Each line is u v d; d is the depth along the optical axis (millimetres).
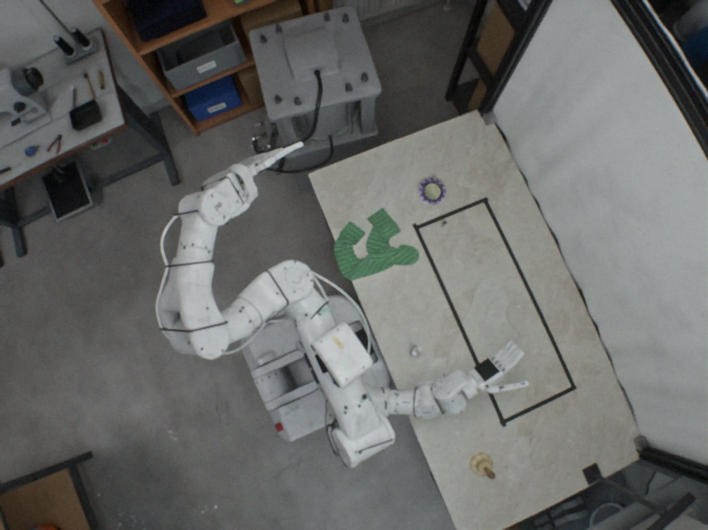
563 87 1216
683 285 1052
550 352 1548
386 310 1581
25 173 1693
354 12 1694
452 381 1315
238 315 996
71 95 1744
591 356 1543
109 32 1875
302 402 1884
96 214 2440
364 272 1598
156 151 2503
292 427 1866
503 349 1362
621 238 1229
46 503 1966
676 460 1282
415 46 2606
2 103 1547
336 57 1591
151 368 2284
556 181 1460
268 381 1903
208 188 983
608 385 1523
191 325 872
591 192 1291
